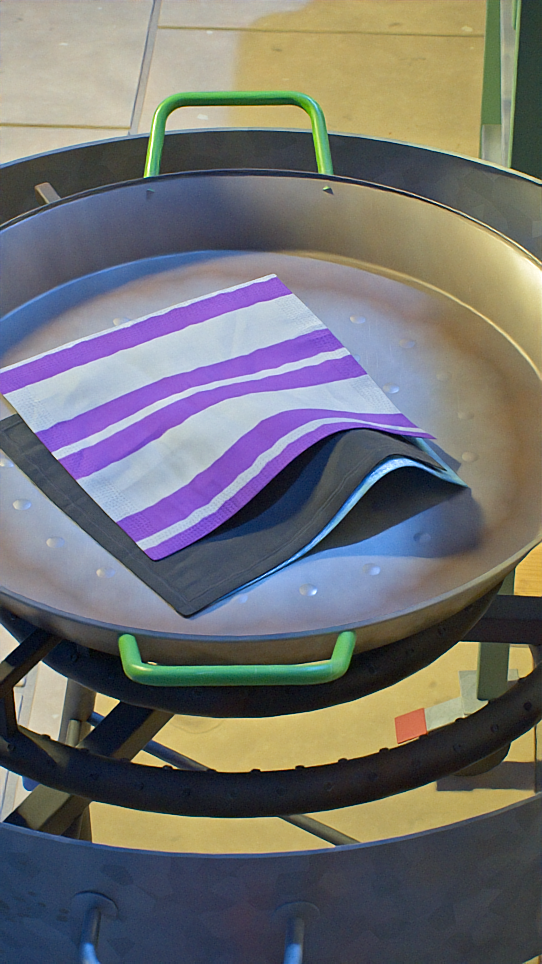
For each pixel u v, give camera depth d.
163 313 1.409
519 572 2.094
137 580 1.249
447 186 1.539
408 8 3.146
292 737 2.220
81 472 1.304
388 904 1.144
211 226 1.453
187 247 1.454
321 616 1.229
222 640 1.161
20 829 1.122
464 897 1.158
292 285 1.431
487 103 2.622
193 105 1.466
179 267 1.444
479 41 3.086
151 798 1.206
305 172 1.443
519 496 1.294
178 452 1.306
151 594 1.241
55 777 1.218
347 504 1.263
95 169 1.547
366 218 1.440
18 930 1.170
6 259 1.410
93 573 1.253
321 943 1.153
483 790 2.171
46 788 1.298
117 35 3.103
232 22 3.124
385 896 1.140
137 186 1.440
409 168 1.542
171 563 1.254
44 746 1.223
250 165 1.562
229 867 1.115
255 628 1.223
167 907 1.135
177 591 1.240
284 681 1.113
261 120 2.958
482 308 1.407
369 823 2.144
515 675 2.136
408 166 1.541
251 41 3.090
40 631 1.227
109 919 1.144
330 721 2.234
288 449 1.278
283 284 1.429
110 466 1.307
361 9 3.145
